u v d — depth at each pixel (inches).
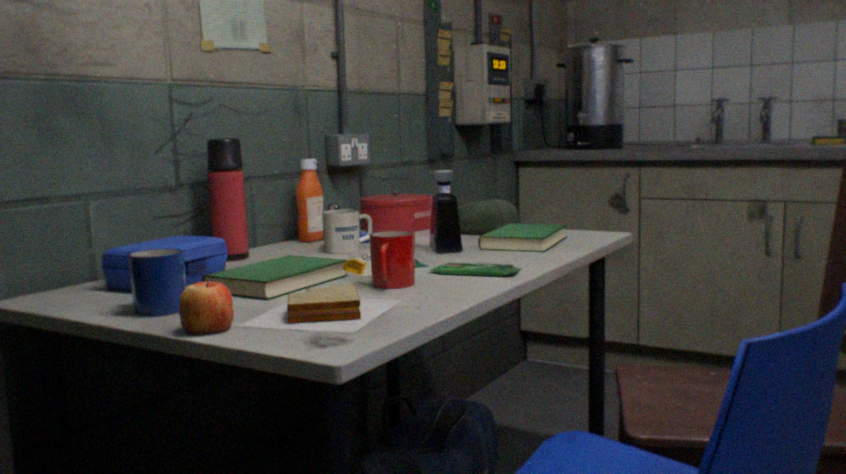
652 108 133.70
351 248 67.67
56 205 56.25
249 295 50.59
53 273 56.29
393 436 80.36
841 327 33.74
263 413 76.29
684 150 108.56
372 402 92.47
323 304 43.29
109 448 61.20
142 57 62.01
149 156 63.09
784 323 106.12
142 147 62.46
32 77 54.30
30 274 54.78
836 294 63.83
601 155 114.99
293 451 80.36
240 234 65.29
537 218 123.53
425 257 64.31
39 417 55.90
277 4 75.09
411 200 79.63
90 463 59.72
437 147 99.62
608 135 116.37
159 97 63.67
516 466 90.15
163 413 65.56
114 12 59.62
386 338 39.80
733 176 107.07
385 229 79.88
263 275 51.54
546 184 121.93
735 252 108.27
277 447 78.19
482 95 103.33
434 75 98.44
